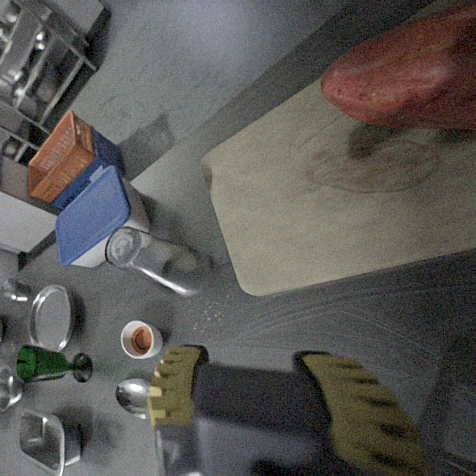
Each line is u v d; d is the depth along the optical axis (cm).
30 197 206.0
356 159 27.7
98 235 49.0
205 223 41.3
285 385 6.1
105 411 49.6
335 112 30.0
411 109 21.6
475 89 18.9
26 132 312.7
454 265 22.3
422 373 22.4
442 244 22.3
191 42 160.4
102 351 53.4
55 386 63.6
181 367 13.5
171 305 43.1
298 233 30.4
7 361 87.3
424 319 22.9
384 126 25.1
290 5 117.8
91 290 60.2
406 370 23.1
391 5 29.0
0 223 223.9
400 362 23.5
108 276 56.6
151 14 197.8
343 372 10.5
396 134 25.8
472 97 19.1
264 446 5.2
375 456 7.3
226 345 35.2
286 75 36.2
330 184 29.0
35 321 75.7
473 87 18.9
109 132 210.5
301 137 32.2
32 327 75.0
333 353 27.0
